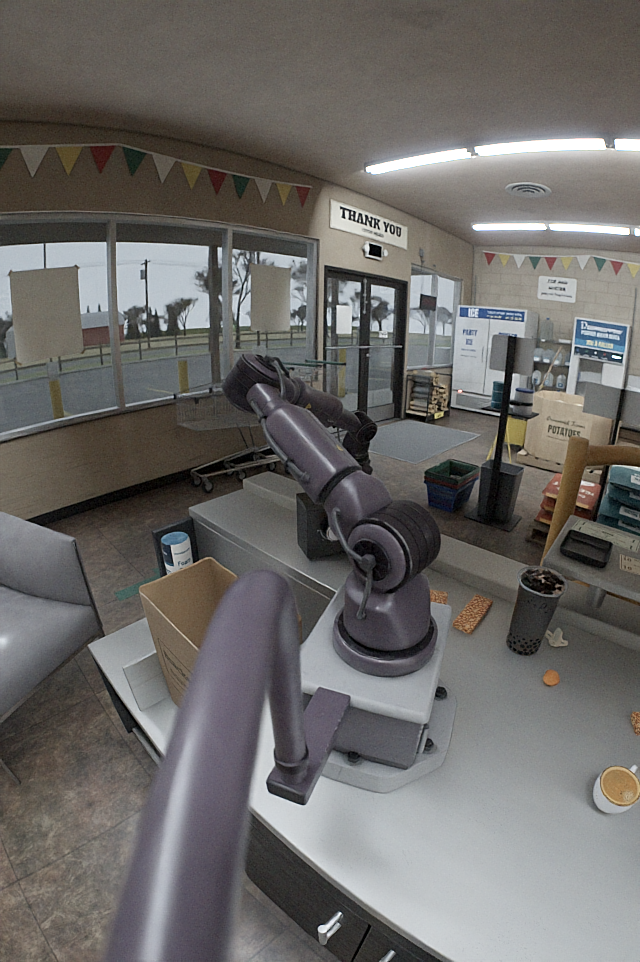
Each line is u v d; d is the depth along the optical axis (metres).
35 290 2.401
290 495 1.282
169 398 3.554
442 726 0.512
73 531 2.829
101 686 1.543
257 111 2.323
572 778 0.448
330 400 0.693
